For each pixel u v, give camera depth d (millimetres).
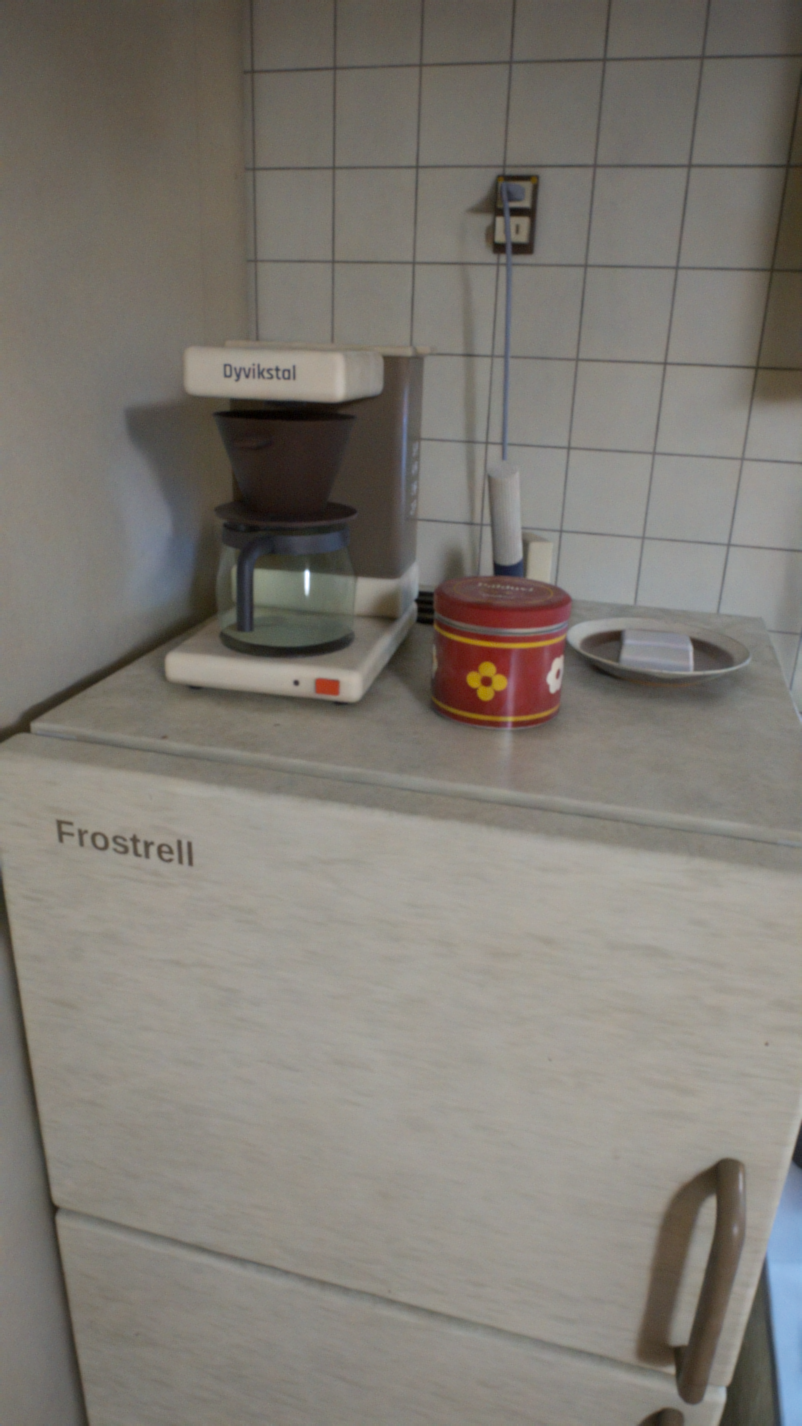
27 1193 914
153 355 950
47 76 737
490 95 1002
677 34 939
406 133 1036
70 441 833
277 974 633
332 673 714
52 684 853
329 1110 666
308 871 596
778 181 962
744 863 527
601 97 976
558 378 1086
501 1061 610
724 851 539
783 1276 1062
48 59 735
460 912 578
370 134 1046
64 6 745
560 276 1048
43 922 673
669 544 1120
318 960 620
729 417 1054
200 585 1121
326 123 1053
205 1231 749
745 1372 1100
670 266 1016
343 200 1078
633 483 1106
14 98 704
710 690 798
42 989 698
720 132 960
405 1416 769
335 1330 752
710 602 1132
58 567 840
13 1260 903
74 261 804
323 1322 752
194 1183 732
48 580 828
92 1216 796
